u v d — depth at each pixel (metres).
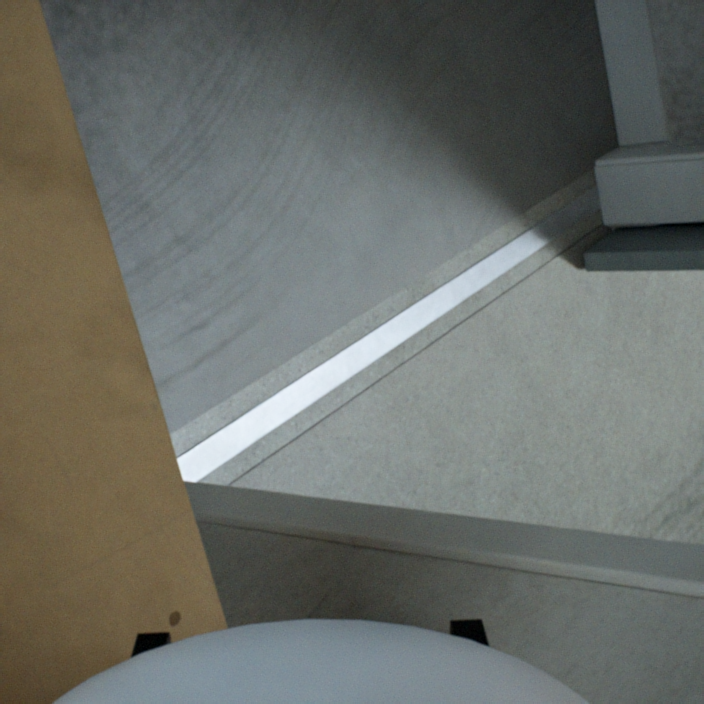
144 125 1.534
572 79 2.269
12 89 0.483
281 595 1.148
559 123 2.240
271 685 0.125
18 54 0.485
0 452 0.484
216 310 1.632
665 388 2.572
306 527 1.232
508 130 2.121
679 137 2.336
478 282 2.066
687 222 2.268
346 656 0.130
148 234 1.544
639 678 0.920
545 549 1.089
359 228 1.840
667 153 2.255
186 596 0.557
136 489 0.534
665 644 0.950
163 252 1.563
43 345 0.497
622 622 0.989
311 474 1.778
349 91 1.815
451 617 1.051
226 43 1.632
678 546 1.045
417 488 1.962
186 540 0.556
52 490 0.502
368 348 1.861
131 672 0.135
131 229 1.524
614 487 2.426
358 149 1.834
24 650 0.494
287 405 1.735
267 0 1.686
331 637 0.135
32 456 0.495
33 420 0.494
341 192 1.808
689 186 2.238
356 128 1.829
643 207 2.305
